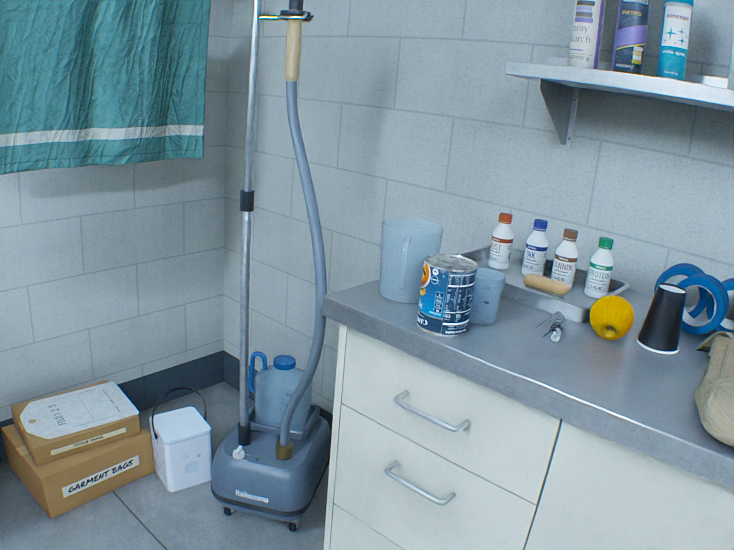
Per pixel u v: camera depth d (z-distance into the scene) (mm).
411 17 1513
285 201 1990
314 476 1634
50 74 1293
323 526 1693
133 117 1491
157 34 1478
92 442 1658
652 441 697
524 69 1109
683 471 700
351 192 1780
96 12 1355
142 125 1519
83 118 1414
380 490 1102
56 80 1309
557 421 821
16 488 1638
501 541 927
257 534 1629
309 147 1865
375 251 1760
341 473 1171
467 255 1302
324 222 1882
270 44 1899
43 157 1354
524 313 1059
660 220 1191
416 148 1590
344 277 1868
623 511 769
